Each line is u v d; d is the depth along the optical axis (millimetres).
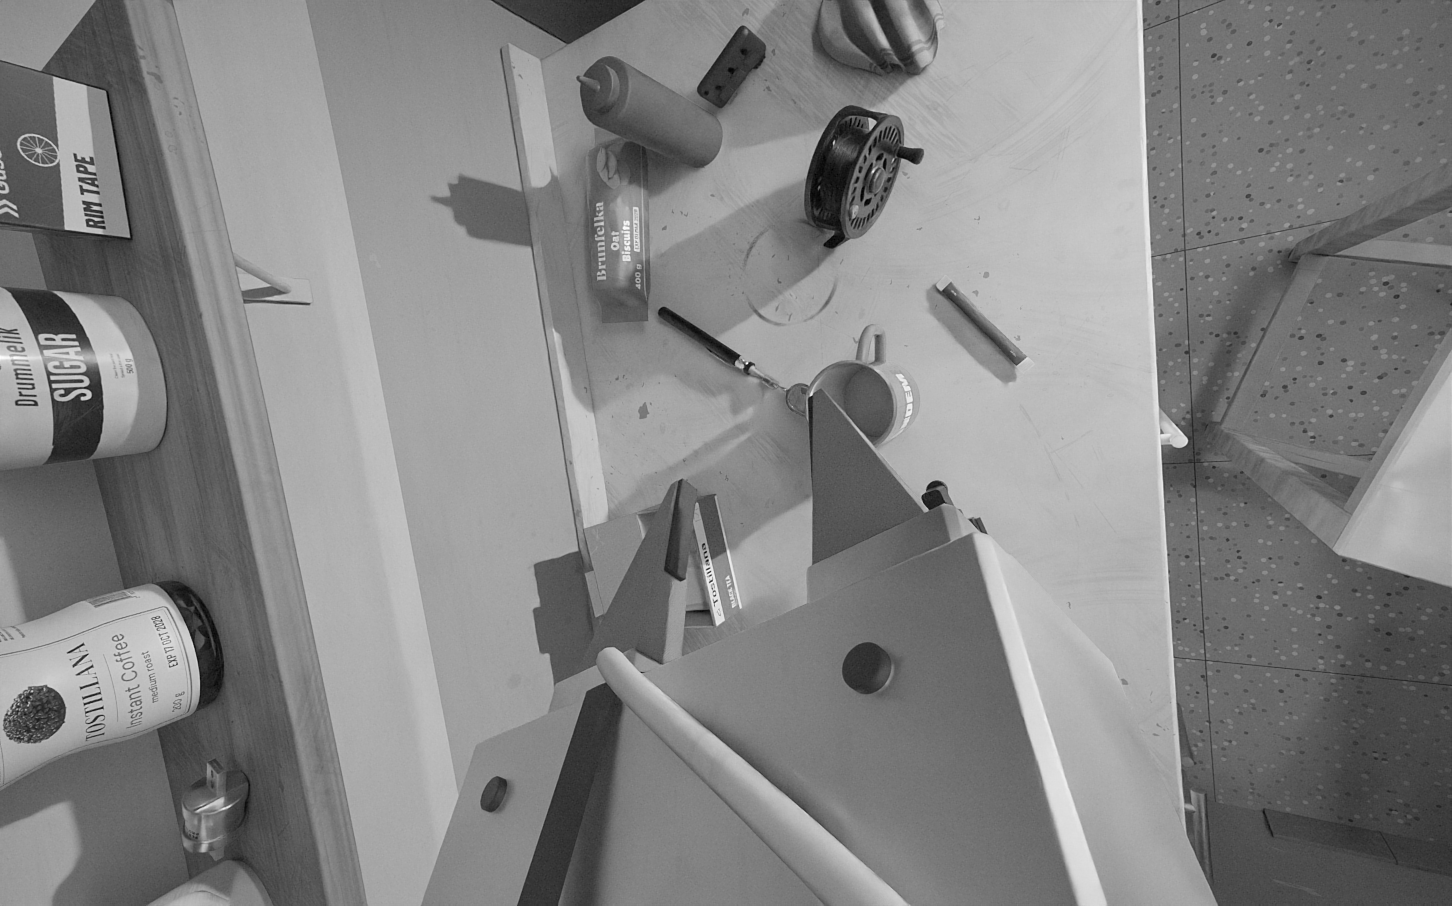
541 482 760
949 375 586
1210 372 1190
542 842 97
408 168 634
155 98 303
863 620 82
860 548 106
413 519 619
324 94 570
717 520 734
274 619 331
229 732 380
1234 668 1246
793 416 675
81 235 332
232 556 339
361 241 590
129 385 332
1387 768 1159
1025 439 562
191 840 360
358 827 561
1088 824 56
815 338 648
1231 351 1170
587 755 104
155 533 390
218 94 503
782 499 698
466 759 654
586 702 115
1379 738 1157
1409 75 1014
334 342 565
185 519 364
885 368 550
